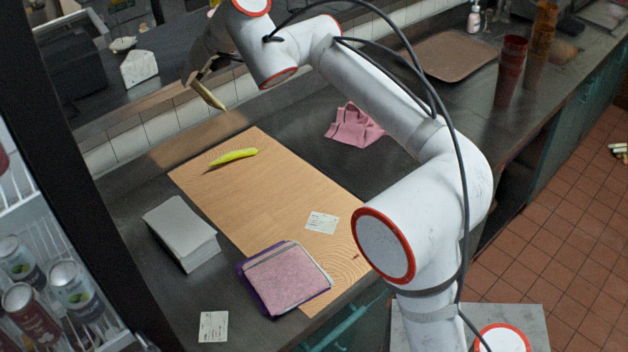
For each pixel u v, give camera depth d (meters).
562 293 1.954
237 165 1.338
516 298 1.959
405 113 0.686
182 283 1.029
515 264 2.104
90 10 2.633
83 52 1.085
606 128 2.912
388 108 0.700
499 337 0.802
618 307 1.857
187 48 1.327
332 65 0.759
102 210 0.454
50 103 0.359
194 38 1.379
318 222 1.158
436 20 1.941
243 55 0.764
